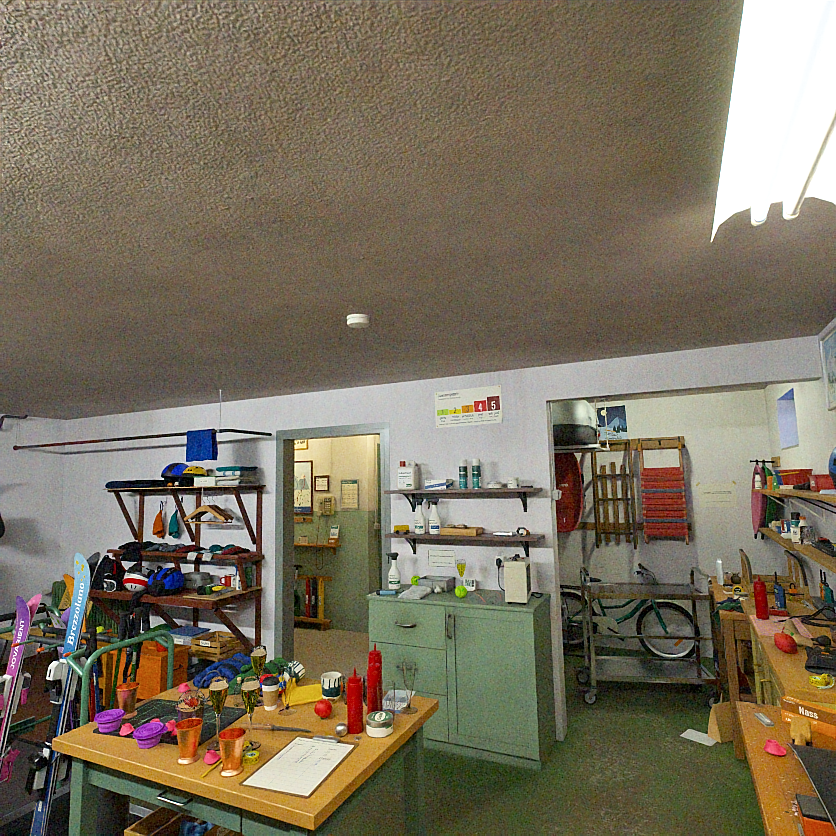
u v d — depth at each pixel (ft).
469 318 8.155
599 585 13.837
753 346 10.071
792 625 7.390
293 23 2.866
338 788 4.927
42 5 2.724
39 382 12.198
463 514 12.211
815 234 5.558
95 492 17.781
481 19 2.869
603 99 3.499
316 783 4.993
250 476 14.353
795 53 2.851
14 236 5.185
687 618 15.163
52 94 3.338
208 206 4.716
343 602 19.537
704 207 4.942
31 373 11.245
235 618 14.752
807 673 6.235
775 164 3.577
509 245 5.646
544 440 11.581
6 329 8.153
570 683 13.888
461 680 10.446
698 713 11.962
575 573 17.439
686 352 10.551
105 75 3.195
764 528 13.437
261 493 14.716
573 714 12.063
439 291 6.965
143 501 16.698
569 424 12.777
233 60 3.106
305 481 20.729
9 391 13.207
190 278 6.333
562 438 12.830
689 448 16.364
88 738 6.035
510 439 11.906
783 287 7.122
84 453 18.218
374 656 6.532
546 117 3.660
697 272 6.523
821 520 10.392
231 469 14.099
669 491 15.591
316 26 2.888
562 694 11.100
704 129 3.827
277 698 6.726
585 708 12.361
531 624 9.951
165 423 16.664
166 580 13.551
